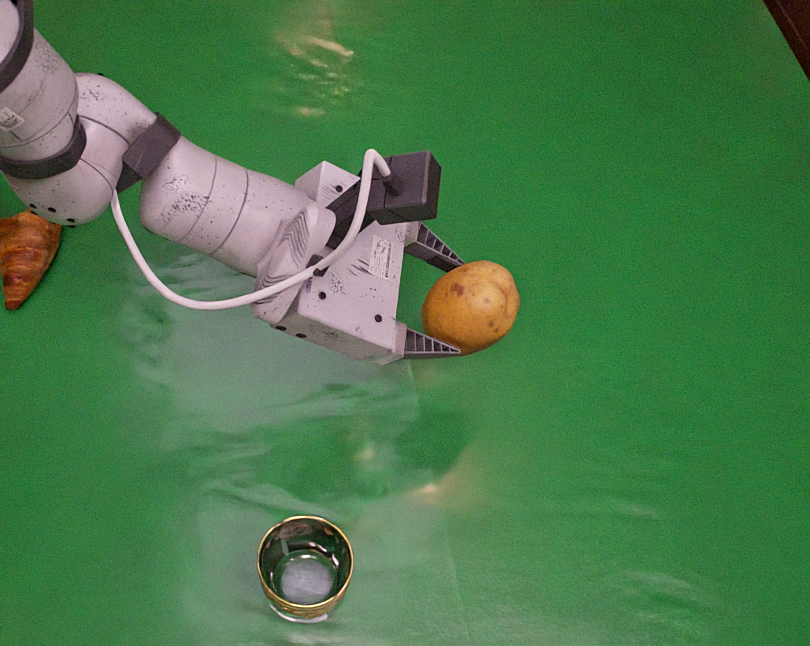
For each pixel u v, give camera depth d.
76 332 0.948
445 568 0.861
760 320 1.015
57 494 0.865
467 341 0.773
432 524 0.881
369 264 0.731
